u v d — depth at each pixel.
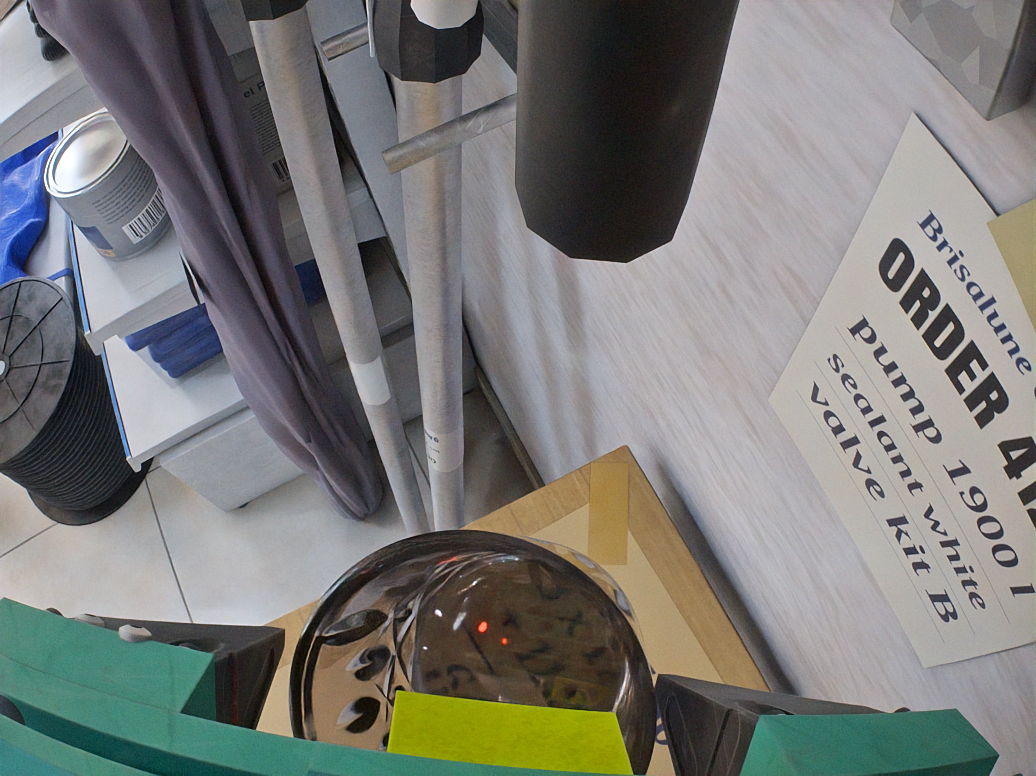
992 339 0.143
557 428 0.799
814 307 0.214
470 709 0.099
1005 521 0.163
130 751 0.091
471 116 0.312
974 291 0.143
